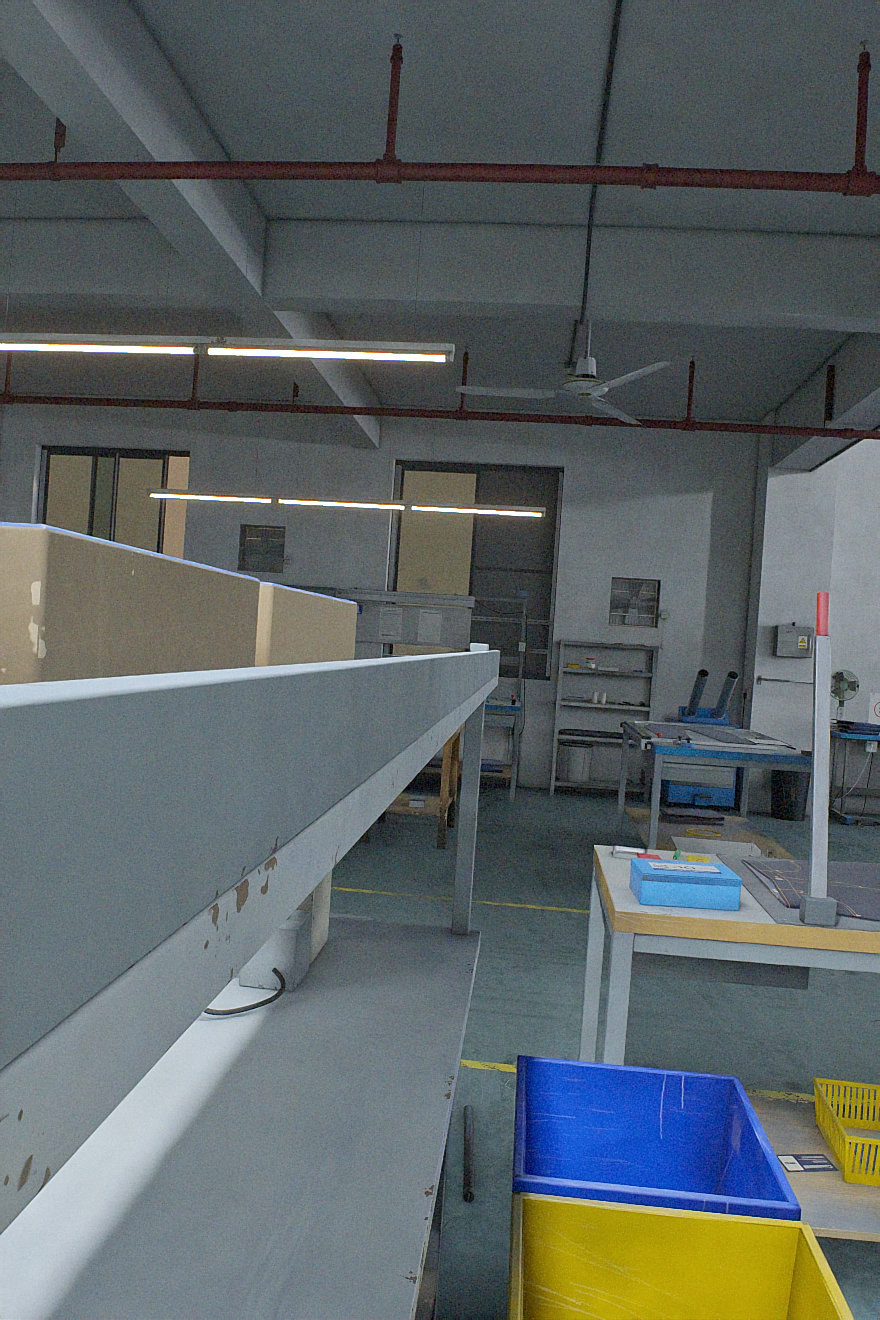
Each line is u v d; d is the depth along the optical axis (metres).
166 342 4.399
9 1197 0.097
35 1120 0.102
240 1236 0.733
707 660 8.333
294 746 0.210
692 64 3.301
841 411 6.076
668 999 3.435
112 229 4.926
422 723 0.468
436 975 1.359
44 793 0.101
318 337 6.096
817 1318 1.005
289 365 6.084
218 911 0.164
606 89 3.466
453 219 4.708
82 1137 0.114
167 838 0.137
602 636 8.425
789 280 4.574
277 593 0.412
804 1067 2.906
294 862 0.218
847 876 2.131
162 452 8.932
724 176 3.010
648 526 8.374
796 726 7.872
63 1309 0.635
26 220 4.976
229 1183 0.805
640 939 1.764
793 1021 3.285
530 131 3.834
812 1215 1.780
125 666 0.255
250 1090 0.976
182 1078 0.991
